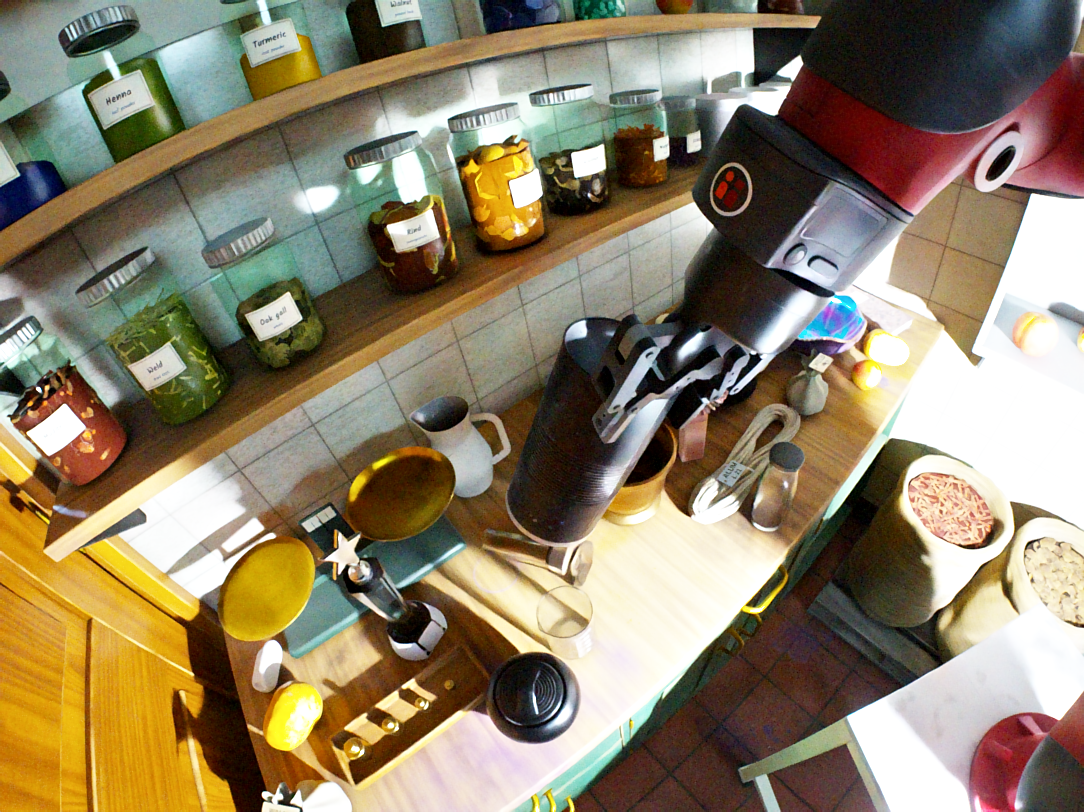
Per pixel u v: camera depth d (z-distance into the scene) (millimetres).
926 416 1071
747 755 1023
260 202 549
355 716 556
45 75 318
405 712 548
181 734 514
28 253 389
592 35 474
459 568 719
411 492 697
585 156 628
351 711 562
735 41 889
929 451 1105
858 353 898
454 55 405
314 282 650
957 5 95
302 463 776
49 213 263
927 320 931
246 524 755
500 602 663
